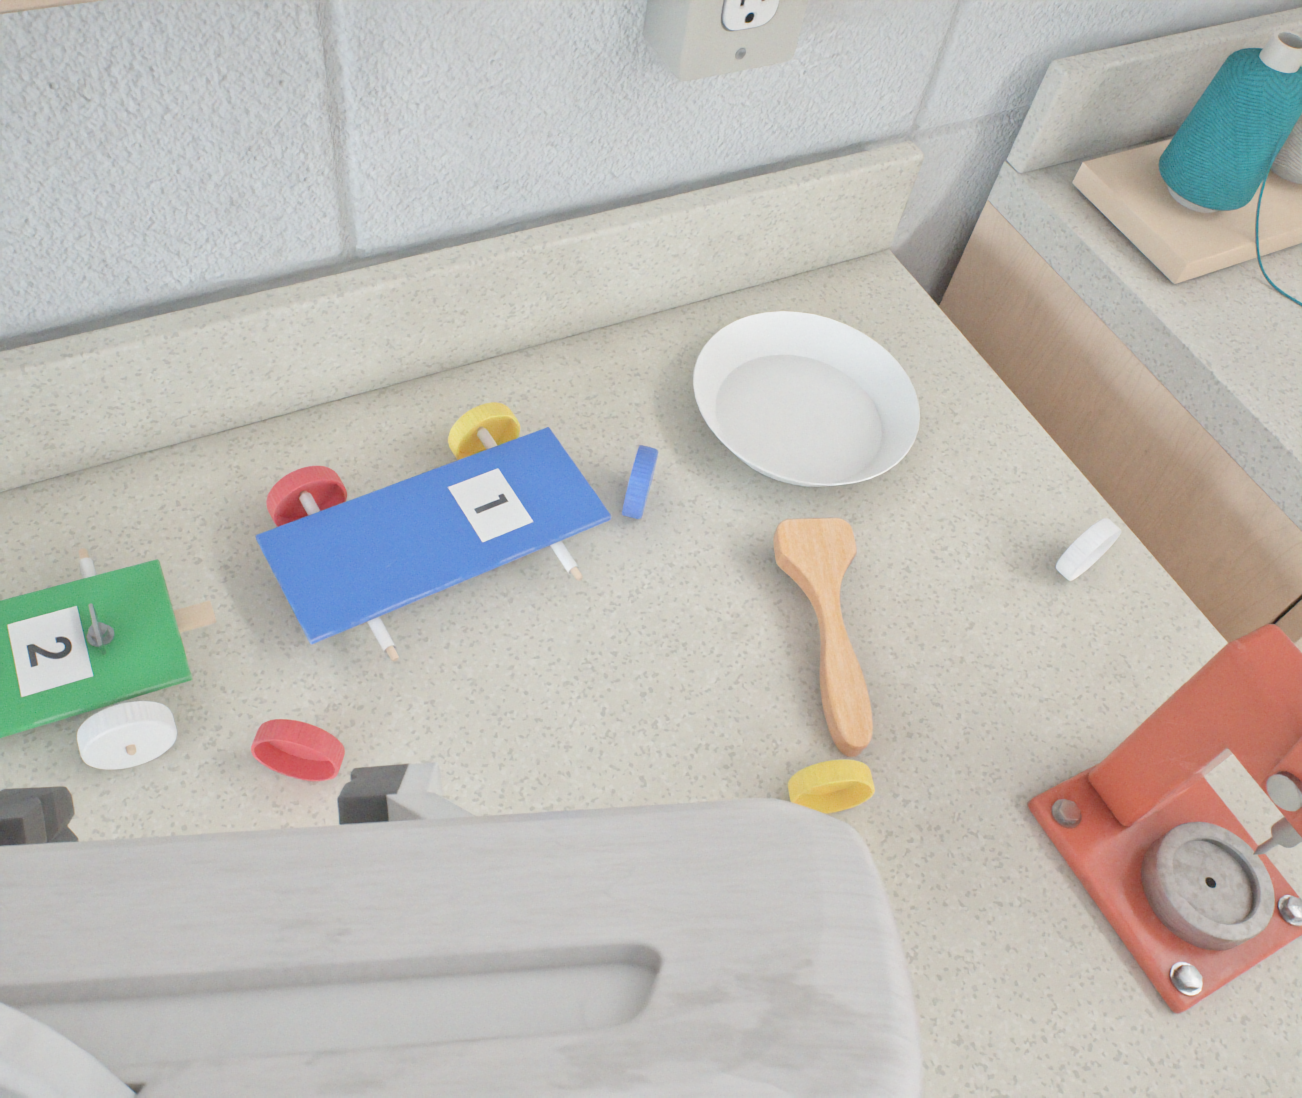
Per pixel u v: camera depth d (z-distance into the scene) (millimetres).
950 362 771
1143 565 694
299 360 639
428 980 119
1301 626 745
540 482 632
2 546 594
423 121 603
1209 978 544
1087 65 777
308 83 556
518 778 563
